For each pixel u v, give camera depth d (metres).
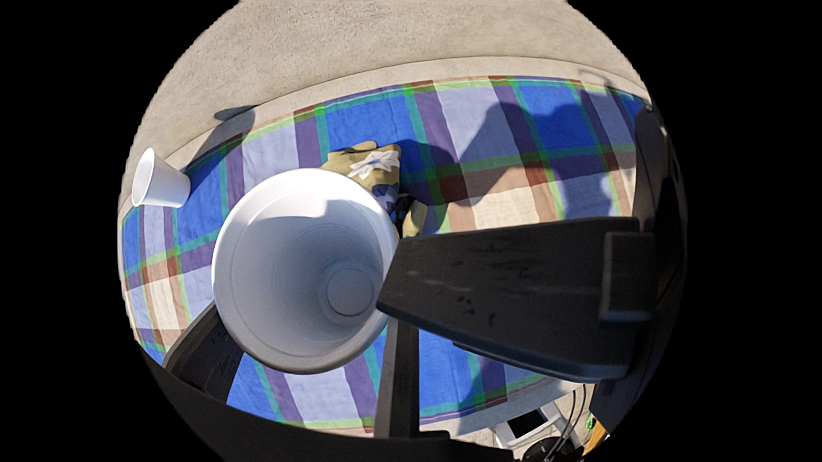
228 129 0.292
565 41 0.253
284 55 0.229
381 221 0.087
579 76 0.299
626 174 0.286
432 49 0.284
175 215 0.282
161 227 0.281
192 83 0.191
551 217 0.280
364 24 0.218
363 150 0.283
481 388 0.266
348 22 0.209
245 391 0.265
